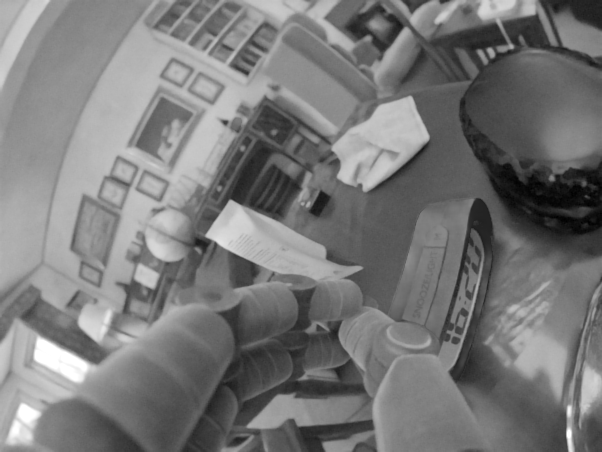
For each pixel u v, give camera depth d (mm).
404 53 729
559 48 74
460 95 252
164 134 2284
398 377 60
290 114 2162
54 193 1984
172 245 1136
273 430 385
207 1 1685
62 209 2091
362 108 512
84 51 1233
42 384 1373
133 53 1801
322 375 841
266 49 2144
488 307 147
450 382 53
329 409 819
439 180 247
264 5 1782
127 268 2653
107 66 1739
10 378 1029
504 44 444
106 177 2184
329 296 102
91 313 1784
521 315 120
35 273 1916
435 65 787
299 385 531
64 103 1430
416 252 151
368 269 290
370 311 105
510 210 157
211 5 1726
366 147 414
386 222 298
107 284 2615
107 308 1951
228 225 241
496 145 126
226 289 85
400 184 304
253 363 87
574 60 60
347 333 103
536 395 80
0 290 1175
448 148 250
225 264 934
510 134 116
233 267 962
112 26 1343
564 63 69
